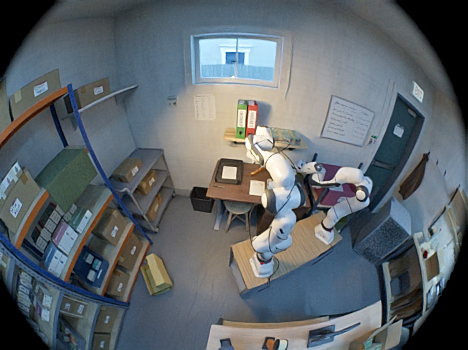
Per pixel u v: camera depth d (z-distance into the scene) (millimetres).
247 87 1193
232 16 759
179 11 727
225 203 1674
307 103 1186
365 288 1035
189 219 2033
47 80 263
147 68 1144
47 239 473
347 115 1126
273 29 781
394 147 1223
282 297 1237
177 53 1040
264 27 783
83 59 637
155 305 1131
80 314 450
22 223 217
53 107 542
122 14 638
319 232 1151
